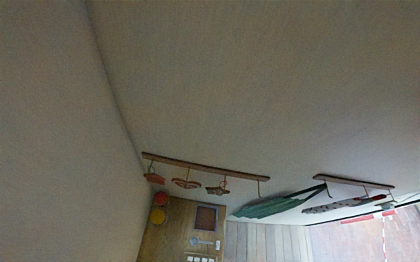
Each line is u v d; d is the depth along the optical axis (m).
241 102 0.309
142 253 0.777
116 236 0.457
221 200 0.984
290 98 0.284
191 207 1.031
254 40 0.206
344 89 0.245
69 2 0.145
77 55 0.190
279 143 0.408
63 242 0.214
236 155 0.484
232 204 1.055
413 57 0.168
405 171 0.471
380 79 0.212
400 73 0.194
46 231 0.177
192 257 0.812
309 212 0.845
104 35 0.211
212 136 0.415
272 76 0.252
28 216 0.147
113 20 0.192
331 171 0.517
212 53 0.232
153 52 0.236
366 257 1.783
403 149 0.359
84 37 0.191
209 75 0.266
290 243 1.774
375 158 0.416
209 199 0.994
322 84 0.246
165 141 0.462
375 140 0.345
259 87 0.274
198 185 0.613
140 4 0.175
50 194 0.185
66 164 0.215
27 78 0.126
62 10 0.140
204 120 0.367
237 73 0.257
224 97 0.304
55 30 0.142
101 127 0.304
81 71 0.208
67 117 0.202
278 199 0.708
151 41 0.220
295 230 1.901
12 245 0.120
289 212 1.194
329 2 0.148
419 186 0.598
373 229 2.132
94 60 0.230
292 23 0.178
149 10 0.182
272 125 0.354
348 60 0.201
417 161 0.402
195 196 0.969
